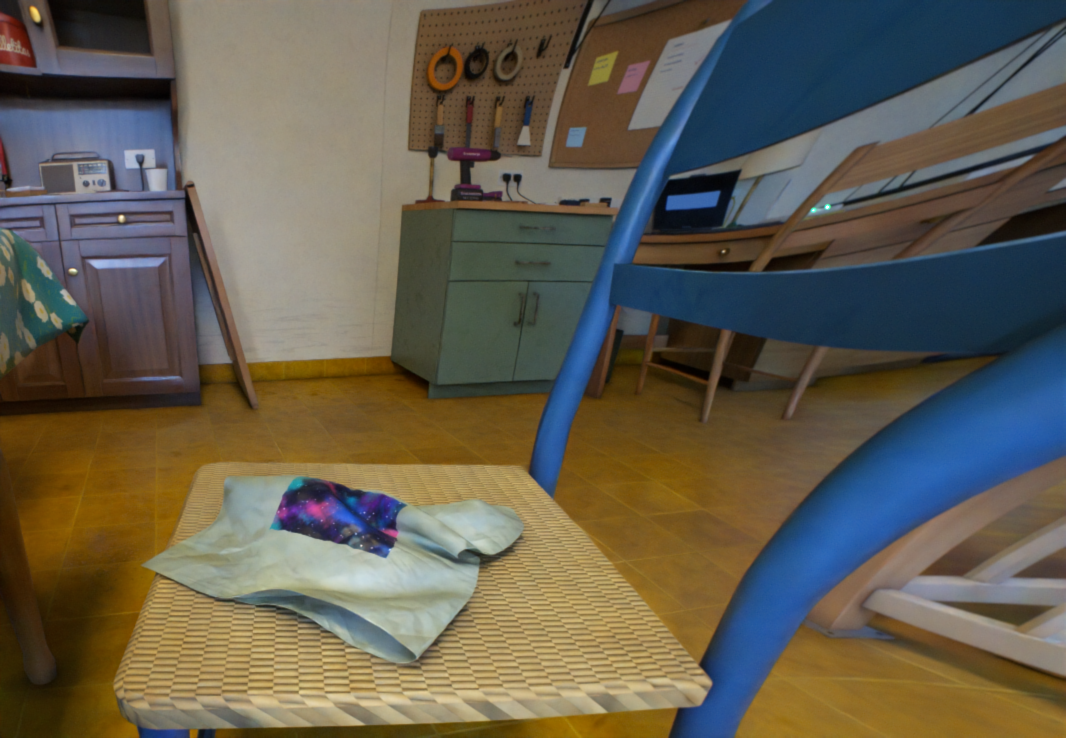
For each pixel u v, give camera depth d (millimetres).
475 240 2189
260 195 2502
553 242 2233
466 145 2457
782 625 343
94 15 2109
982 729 911
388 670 389
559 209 2152
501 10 2292
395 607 413
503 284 2290
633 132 2577
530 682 376
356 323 2843
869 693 939
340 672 388
